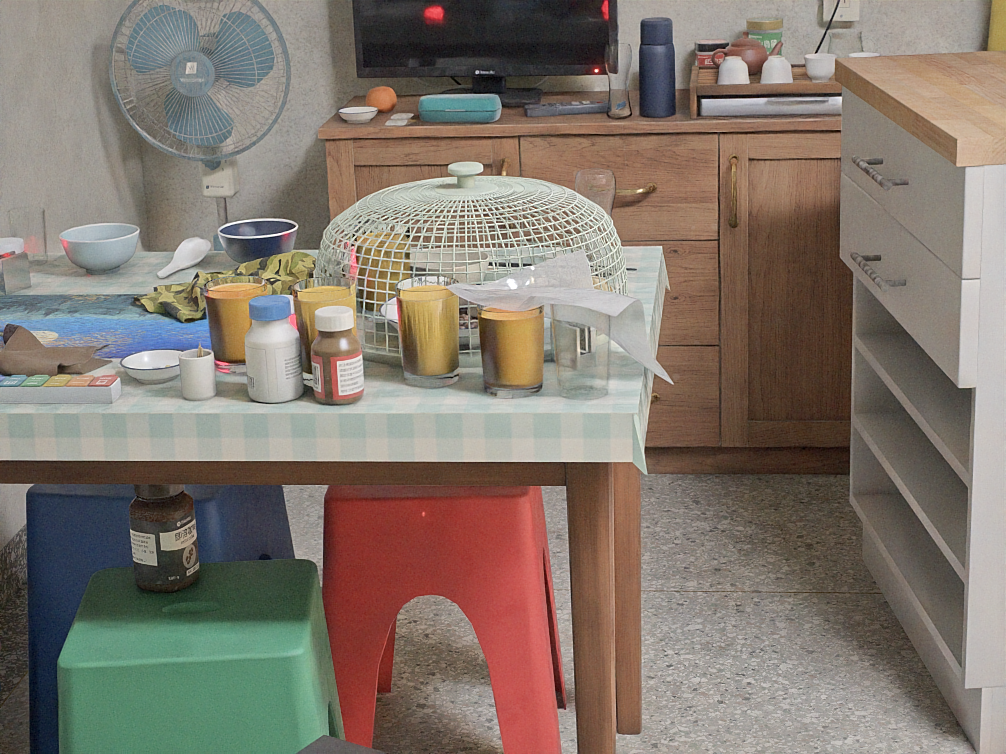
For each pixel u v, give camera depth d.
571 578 2.222
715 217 3.861
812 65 3.796
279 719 2.264
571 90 4.228
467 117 3.871
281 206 4.384
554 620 3.006
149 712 2.256
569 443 2.129
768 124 3.781
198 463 2.237
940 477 3.172
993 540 2.774
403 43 4.090
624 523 2.879
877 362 3.288
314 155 4.339
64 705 2.254
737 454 4.041
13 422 2.201
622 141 3.836
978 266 2.650
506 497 2.703
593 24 4.004
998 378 2.701
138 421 2.183
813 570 3.563
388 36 4.092
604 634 2.236
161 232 4.436
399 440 2.152
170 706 2.255
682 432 4.006
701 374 3.964
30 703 2.875
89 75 4.037
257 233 2.840
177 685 2.249
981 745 2.873
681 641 3.299
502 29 4.042
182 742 2.266
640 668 2.959
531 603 2.738
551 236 3.912
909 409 3.086
